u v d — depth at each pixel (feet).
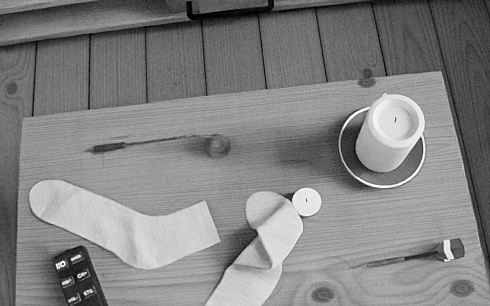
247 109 2.393
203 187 2.287
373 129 1.945
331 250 2.169
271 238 2.103
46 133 2.414
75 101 3.955
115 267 2.197
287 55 3.973
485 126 3.702
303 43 3.998
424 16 4.016
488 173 3.591
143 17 3.874
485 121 3.714
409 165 2.231
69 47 4.112
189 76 3.965
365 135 2.031
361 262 2.146
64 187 2.316
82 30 3.885
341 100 2.380
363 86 2.396
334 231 2.193
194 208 2.245
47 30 3.892
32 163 2.371
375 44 3.961
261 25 4.070
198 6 3.750
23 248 2.246
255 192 2.263
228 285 2.133
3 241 3.638
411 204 2.210
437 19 4.001
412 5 4.053
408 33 3.976
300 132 2.342
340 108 2.368
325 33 4.015
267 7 3.618
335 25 4.033
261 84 3.908
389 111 1.988
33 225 2.276
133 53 4.058
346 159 2.246
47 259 2.224
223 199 2.265
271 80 3.914
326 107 2.373
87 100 3.952
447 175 2.240
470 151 3.650
